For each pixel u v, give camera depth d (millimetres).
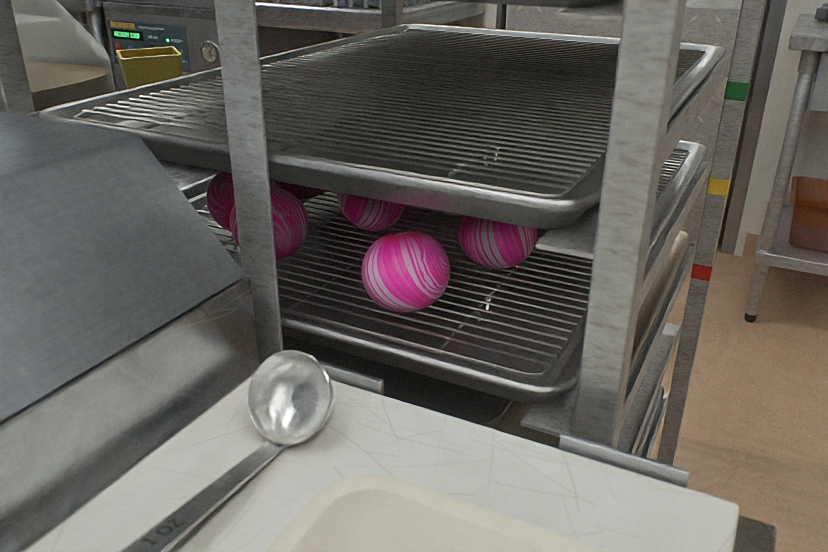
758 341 2322
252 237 522
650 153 374
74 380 378
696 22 2660
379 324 592
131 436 421
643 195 383
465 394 612
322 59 846
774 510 1657
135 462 426
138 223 448
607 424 447
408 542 324
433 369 514
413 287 533
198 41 2811
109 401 400
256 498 381
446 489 388
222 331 475
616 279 408
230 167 532
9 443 349
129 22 2926
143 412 425
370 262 543
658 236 702
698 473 1766
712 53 934
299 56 859
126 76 1106
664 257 714
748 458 1816
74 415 381
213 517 369
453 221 795
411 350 557
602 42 996
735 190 2822
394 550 326
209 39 2784
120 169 458
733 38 2626
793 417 1968
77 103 629
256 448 417
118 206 444
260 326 553
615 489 389
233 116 488
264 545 353
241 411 448
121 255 430
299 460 408
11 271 381
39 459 367
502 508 376
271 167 510
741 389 2084
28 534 370
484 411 585
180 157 550
